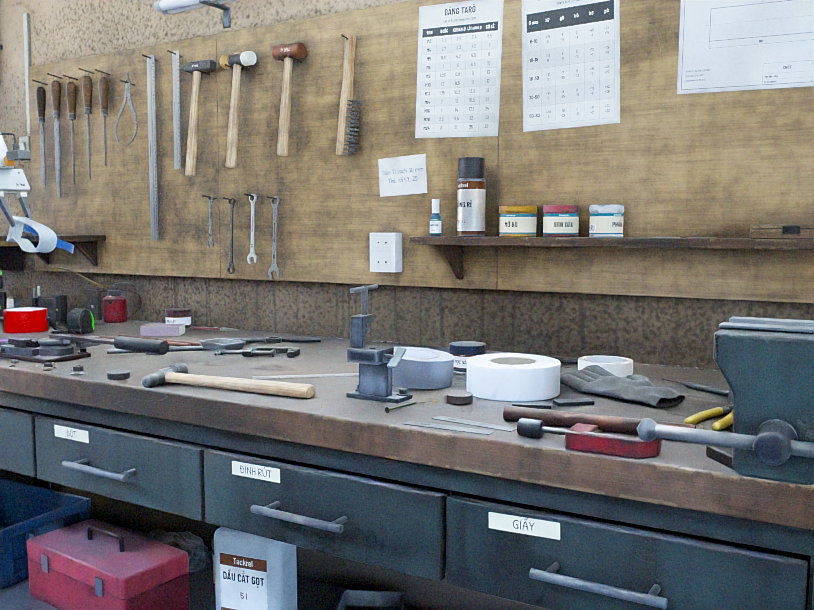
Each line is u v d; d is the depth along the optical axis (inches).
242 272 85.55
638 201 63.63
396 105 74.24
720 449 37.20
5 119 106.82
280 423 48.69
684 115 61.30
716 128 60.20
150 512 98.20
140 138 91.89
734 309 61.85
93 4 96.17
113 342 62.97
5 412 64.09
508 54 68.21
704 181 60.95
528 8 66.95
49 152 100.51
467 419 45.88
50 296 104.82
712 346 62.90
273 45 80.99
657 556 37.98
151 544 77.57
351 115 76.86
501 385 50.58
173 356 68.52
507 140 68.90
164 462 54.94
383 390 50.41
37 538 78.88
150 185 90.30
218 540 72.95
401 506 45.23
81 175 97.70
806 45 56.61
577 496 40.57
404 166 74.30
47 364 62.97
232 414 50.66
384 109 74.93
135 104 91.88
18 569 82.15
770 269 59.07
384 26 74.21
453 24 70.58
